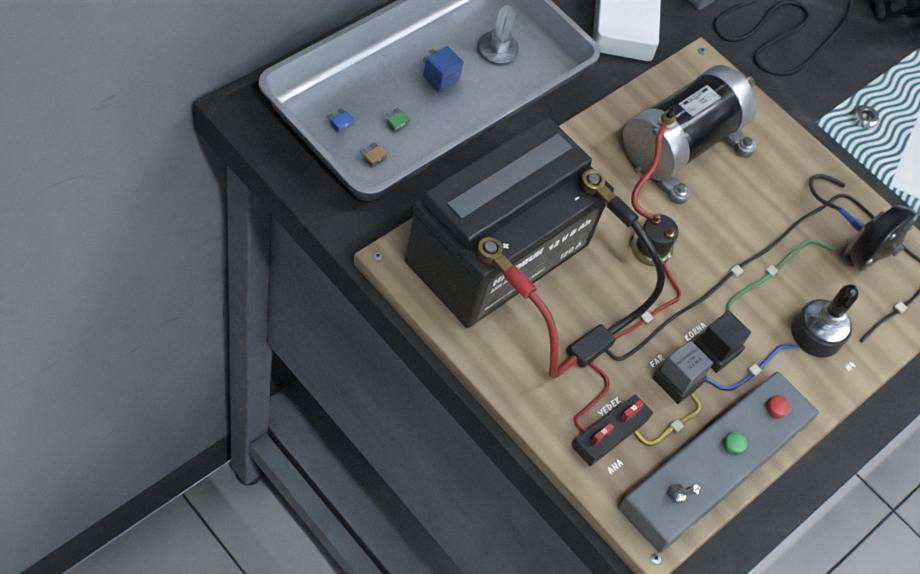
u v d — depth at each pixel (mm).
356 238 1138
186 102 1194
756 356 1113
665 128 1135
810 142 1252
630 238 1159
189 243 1392
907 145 1291
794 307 1146
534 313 1103
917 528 2083
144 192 1257
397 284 1098
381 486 1803
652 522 989
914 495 2114
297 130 1151
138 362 1517
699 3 1342
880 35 1370
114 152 1174
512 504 1256
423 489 1430
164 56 1120
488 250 1006
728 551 1033
